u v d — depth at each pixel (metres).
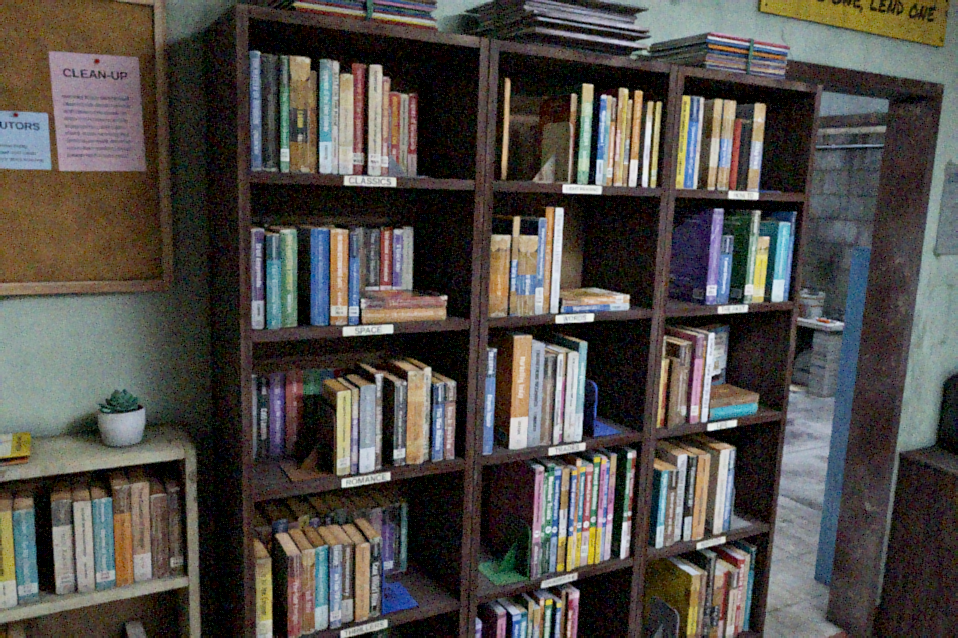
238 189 1.347
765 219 2.106
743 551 2.227
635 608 1.976
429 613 1.683
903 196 2.768
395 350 1.854
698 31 2.135
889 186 2.811
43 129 1.431
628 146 1.754
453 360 1.686
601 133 1.700
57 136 1.443
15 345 1.482
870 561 2.951
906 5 2.500
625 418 1.946
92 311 1.535
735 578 2.166
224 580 1.648
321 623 1.583
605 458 1.869
